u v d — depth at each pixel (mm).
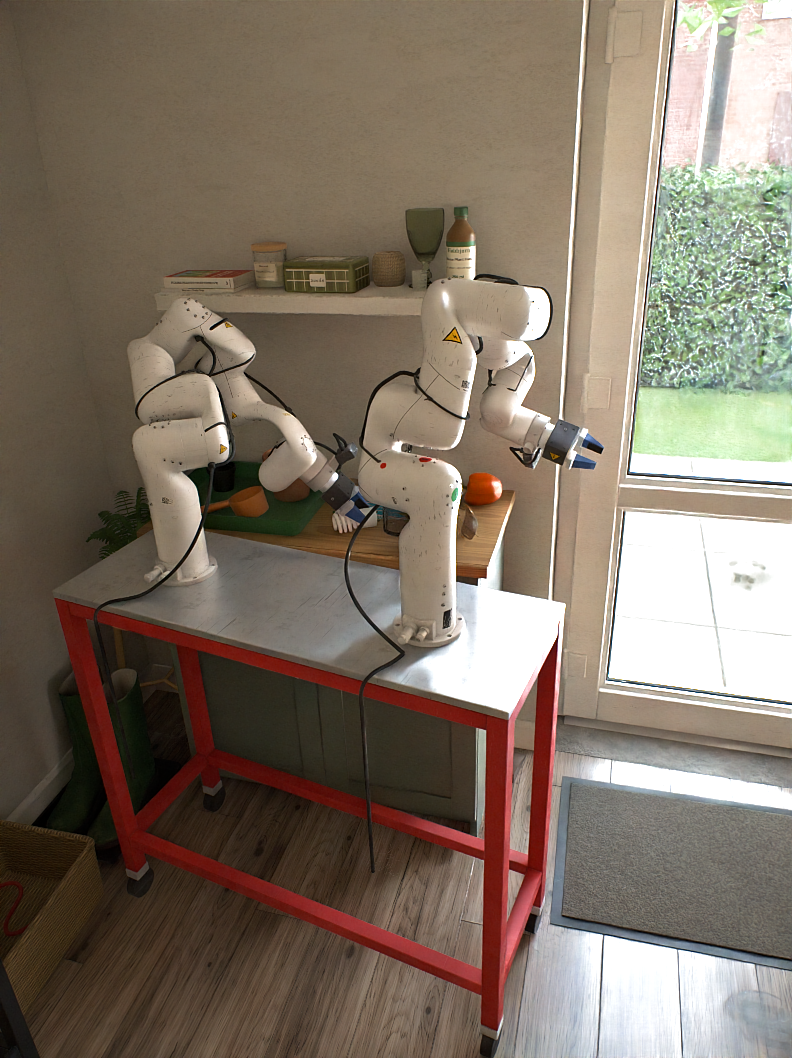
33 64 1851
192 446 1440
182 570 1537
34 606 2064
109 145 1886
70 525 2175
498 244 1741
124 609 1466
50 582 2116
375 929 1583
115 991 1702
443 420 1198
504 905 1369
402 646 1325
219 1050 1583
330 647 1330
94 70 1818
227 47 1717
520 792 2173
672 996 1646
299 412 2060
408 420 1217
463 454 1984
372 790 2032
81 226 1999
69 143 1911
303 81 1705
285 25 1666
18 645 2020
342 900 1885
